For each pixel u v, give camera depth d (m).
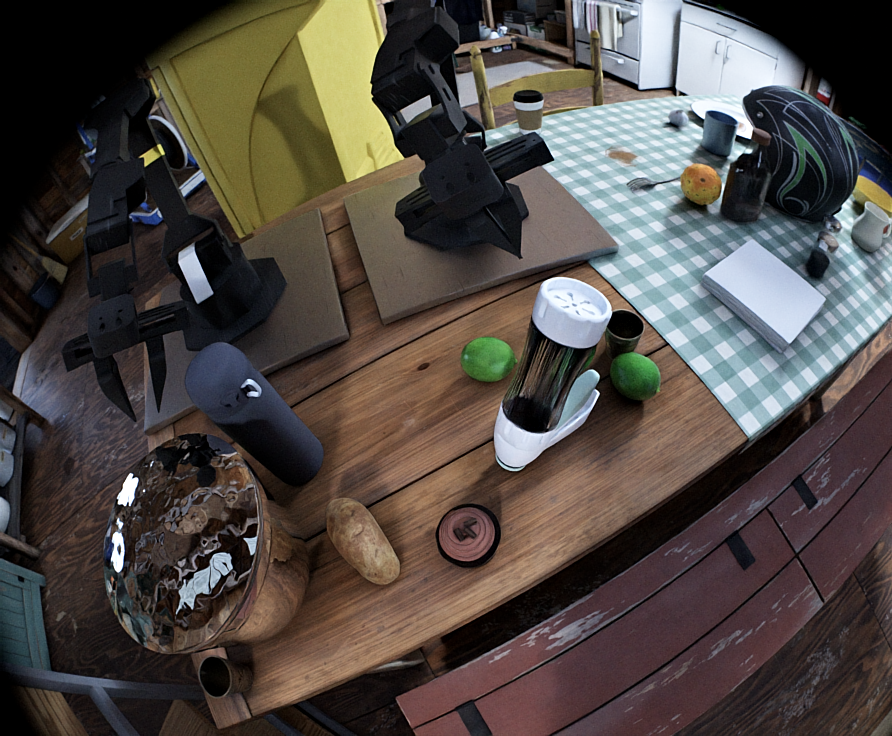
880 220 0.530
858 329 0.538
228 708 0.435
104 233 0.291
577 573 1.184
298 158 1.280
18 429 1.605
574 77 0.857
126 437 1.607
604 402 0.539
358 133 1.412
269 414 0.430
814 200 0.578
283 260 0.715
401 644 0.453
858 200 0.649
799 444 0.782
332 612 0.475
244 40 0.793
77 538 1.437
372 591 0.481
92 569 1.366
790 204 0.628
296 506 0.534
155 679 1.165
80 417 1.732
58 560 1.406
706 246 0.635
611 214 0.685
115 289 0.316
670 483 0.488
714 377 0.534
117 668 1.187
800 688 0.932
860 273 0.588
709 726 0.949
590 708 0.653
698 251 0.631
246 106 1.036
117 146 0.304
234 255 0.622
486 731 0.657
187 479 0.345
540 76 0.832
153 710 1.117
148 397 0.633
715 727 0.944
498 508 0.503
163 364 0.394
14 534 1.317
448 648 1.143
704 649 0.662
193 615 0.301
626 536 1.206
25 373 2.081
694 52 1.882
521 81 0.827
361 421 0.571
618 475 0.500
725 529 0.741
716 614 0.683
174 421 0.617
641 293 0.603
